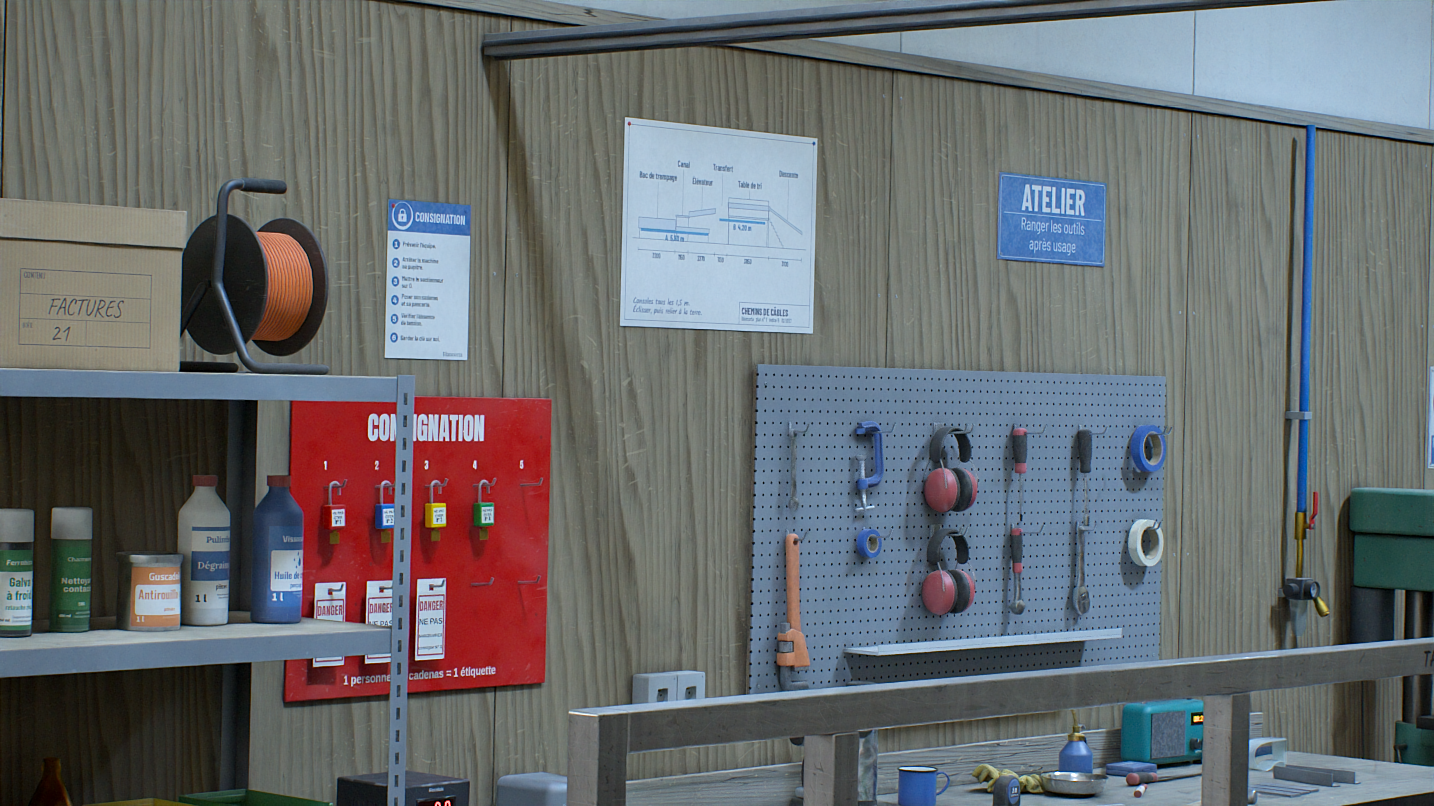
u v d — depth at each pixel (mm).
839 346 6950
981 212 7310
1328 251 8404
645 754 6526
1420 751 8340
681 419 6585
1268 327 8200
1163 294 7851
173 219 5123
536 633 6277
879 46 7061
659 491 6541
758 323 6751
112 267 5037
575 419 6358
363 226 5938
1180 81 7921
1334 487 8450
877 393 7013
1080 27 7610
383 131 5969
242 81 5721
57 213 4948
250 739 5765
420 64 6034
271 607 5411
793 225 6827
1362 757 8517
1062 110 7530
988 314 7337
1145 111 7779
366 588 5949
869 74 7006
